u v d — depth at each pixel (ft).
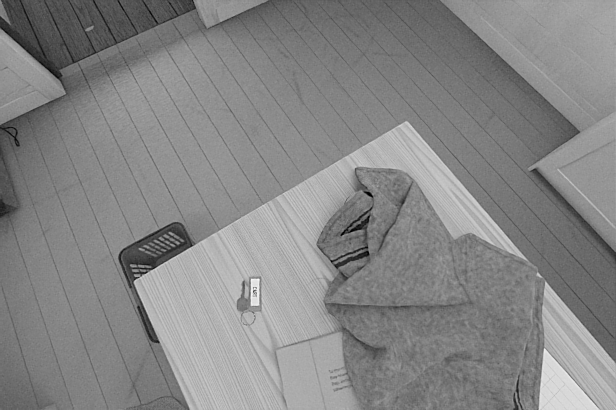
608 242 4.945
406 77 6.063
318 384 1.653
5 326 4.611
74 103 5.908
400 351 1.648
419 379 1.647
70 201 5.258
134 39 6.420
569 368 1.708
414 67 6.143
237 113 5.812
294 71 6.124
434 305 1.756
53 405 4.233
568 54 5.178
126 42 6.395
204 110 5.933
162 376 4.389
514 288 1.801
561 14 4.962
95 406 4.269
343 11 6.640
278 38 6.402
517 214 5.142
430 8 6.661
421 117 5.763
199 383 1.695
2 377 4.388
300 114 5.796
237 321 1.798
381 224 1.799
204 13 6.175
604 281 4.783
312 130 5.683
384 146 2.165
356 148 5.558
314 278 1.875
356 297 1.664
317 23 6.533
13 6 6.762
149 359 4.461
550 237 5.013
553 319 1.791
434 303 1.739
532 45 5.602
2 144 5.627
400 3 6.712
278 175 5.394
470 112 5.795
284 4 6.717
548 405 1.612
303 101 5.891
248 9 6.665
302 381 1.658
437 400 1.611
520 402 1.587
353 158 2.136
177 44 6.366
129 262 4.295
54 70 5.886
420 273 1.755
